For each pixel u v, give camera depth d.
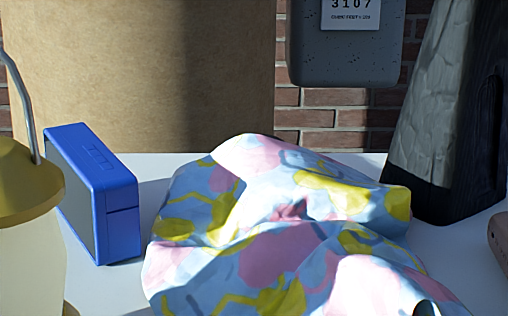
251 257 0.602
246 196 0.677
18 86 0.444
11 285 0.453
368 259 0.541
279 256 0.610
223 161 0.724
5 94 2.333
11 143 0.464
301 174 0.668
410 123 0.735
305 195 0.654
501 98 0.732
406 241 0.686
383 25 1.973
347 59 2.004
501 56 0.714
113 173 0.647
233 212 0.680
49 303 0.477
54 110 1.523
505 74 0.724
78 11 1.426
